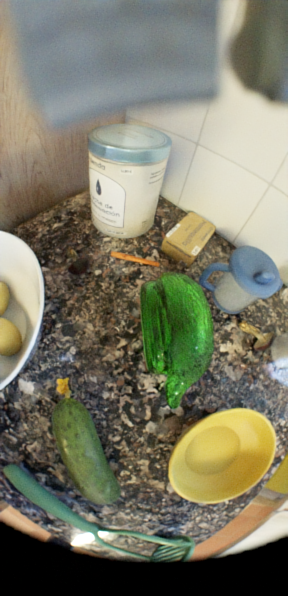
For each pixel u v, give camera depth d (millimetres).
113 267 294
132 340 227
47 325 214
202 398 188
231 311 279
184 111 293
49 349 195
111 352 212
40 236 303
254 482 75
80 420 124
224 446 136
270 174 261
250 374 214
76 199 382
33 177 302
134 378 196
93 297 255
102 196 274
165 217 393
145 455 130
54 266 273
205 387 199
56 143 296
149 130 279
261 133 234
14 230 298
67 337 211
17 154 247
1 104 168
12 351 152
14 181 273
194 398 188
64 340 207
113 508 63
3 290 190
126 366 204
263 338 232
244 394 194
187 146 332
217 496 69
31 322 195
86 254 299
